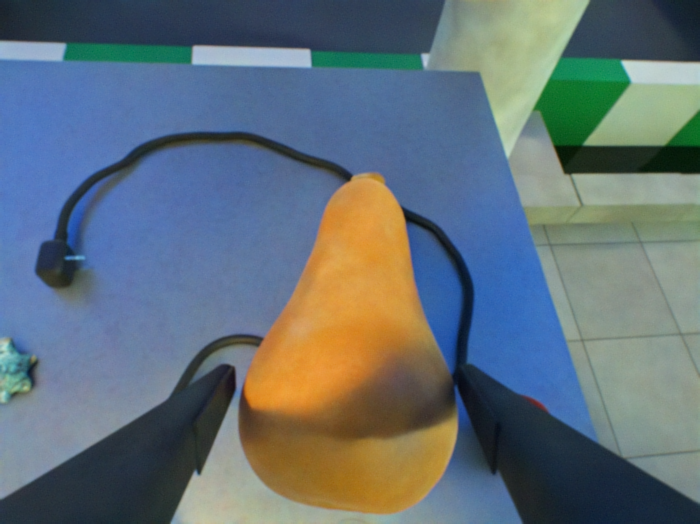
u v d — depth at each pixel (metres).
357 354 0.123
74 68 0.603
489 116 0.645
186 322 0.463
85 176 0.529
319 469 0.120
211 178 0.547
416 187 0.574
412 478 0.122
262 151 0.573
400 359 0.125
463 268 0.517
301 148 0.582
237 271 0.495
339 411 0.117
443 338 0.485
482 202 0.574
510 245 0.549
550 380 0.477
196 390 0.123
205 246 0.505
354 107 0.625
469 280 0.510
